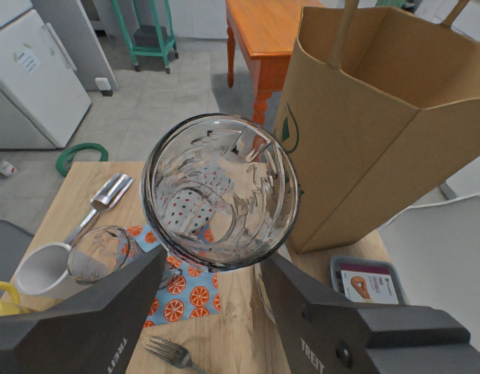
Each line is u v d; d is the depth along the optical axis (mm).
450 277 522
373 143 184
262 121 1185
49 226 426
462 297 499
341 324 56
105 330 64
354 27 300
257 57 868
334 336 58
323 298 72
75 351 53
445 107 155
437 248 545
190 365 307
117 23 2261
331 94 195
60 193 471
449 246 519
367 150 191
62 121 1466
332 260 374
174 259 399
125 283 75
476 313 473
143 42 2021
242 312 356
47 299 353
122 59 2335
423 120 158
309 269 403
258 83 986
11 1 1126
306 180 287
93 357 60
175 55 2360
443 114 163
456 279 510
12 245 533
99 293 69
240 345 330
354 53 338
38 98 1280
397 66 313
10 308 275
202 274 386
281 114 332
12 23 1137
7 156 1465
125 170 518
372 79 351
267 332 341
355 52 337
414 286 602
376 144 182
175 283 375
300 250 393
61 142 1454
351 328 52
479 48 239
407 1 1640
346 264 371
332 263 371
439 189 1492
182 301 360
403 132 163
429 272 569
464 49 251
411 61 297
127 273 82
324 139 226
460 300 503
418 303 588
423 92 298
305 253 420
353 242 413
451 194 1419
